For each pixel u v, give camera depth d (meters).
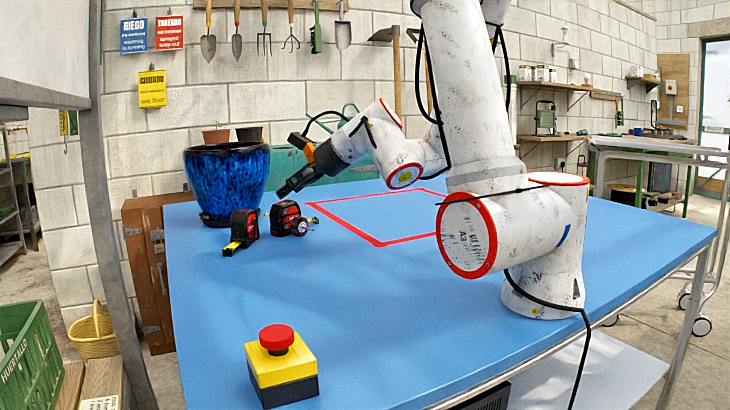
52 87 0.382
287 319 0.631
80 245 1.683
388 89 2.288
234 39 1.794
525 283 0.615
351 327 0.605
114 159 1.701
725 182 1.572
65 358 1.578
